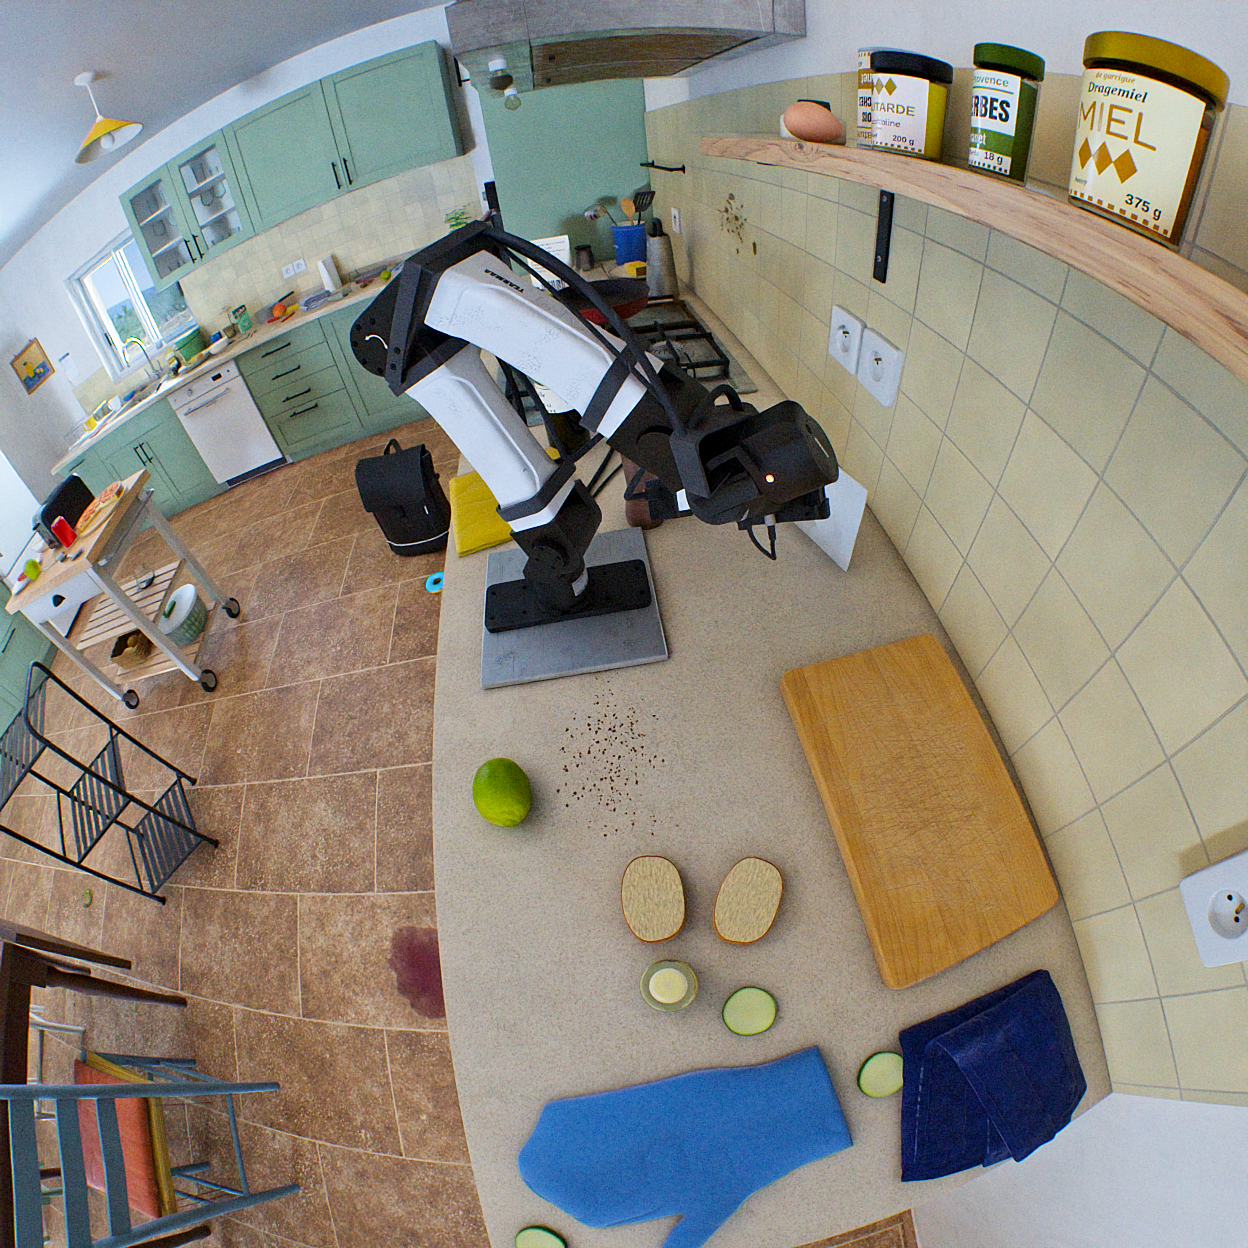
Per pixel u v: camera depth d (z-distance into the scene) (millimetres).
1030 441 361
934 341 450
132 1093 417
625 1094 315
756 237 801
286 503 2501
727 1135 281
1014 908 358
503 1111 311
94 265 1526
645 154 1342
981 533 469
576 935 417
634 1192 250
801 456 362
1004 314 334
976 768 448
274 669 1783
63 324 1616
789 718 531
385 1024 1023
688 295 1320
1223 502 178
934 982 350
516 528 510
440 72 1370
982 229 309
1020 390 352
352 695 1683
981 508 459
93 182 1066
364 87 1308
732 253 948
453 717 563
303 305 2045
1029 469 372
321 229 2061
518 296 330
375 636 1836
